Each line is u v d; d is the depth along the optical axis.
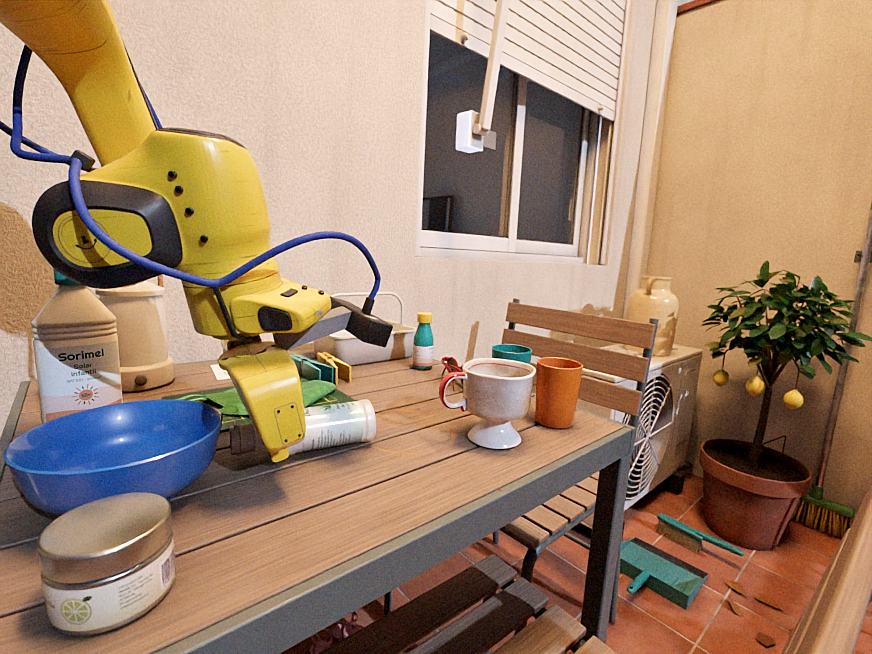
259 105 0.889
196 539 0.341
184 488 0.376
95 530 0.263
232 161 0.358
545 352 1.201
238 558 0.323
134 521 0.274
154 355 0.674
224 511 0.379
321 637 1.061
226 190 0.356
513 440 0.546
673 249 2.013
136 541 0.258
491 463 0.498
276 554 0.330
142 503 0.293
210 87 0.826
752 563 1.411
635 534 1.538
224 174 0.353
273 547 0.337
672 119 1.972
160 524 0.274
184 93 0.799
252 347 0.447
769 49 1.680
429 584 1.256
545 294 1.667
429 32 1.152
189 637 0.256
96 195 0.325
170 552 0.286
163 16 0.759
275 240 0.956
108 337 0.511
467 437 0.566
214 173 0.349
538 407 0.620
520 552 1.416
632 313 1.677
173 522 0.360
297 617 0.294
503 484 0.453
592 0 1.622
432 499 0.418
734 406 1.865
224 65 0.835
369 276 1.133
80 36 0.350
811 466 1.674
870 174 1.491
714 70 1.829
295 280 1.001
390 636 0.560
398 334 0.934
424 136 1.194
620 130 1.859
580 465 0.535
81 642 0.246
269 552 0.332
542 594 0.647
